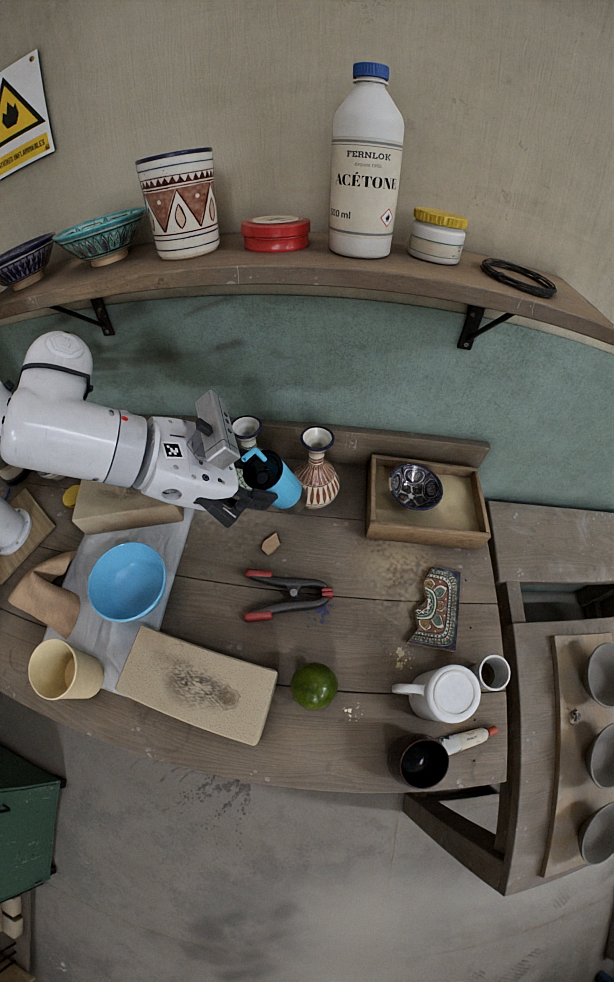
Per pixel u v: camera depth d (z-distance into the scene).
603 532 0.718
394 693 0.464
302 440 0.535
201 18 0.125
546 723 0.459
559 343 0.431
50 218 0.346
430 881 0.661
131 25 0.116
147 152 0.285
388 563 0.598
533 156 0.225
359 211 0.250
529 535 0.730
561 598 1.324
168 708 0.397
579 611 1.273
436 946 0.430
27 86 0.145
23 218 0.335
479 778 0.365
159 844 0.775
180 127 0.259
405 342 0.498
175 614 0.543
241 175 0.319
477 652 0.490
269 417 0.678
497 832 0.398
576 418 0.544
